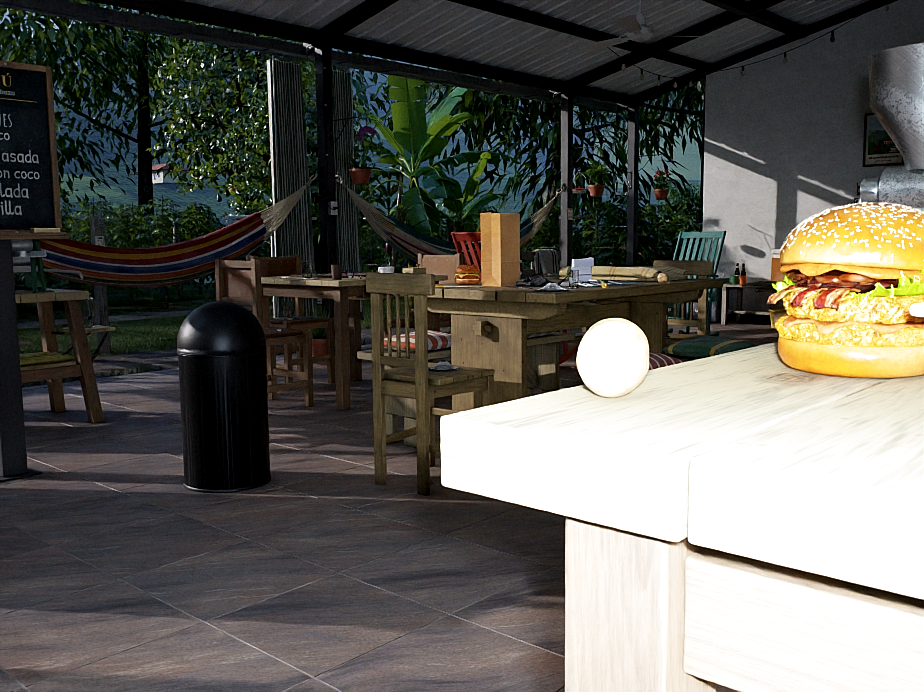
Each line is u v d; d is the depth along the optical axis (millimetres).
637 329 530
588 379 524
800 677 403
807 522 358
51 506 3339
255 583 2565
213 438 3470
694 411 492
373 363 3534
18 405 3757
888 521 337
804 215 9739
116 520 3162
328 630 2251
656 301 4433
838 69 9355
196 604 2421
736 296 10354
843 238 581
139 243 13975
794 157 9751
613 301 4613
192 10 6514
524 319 3633
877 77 1045
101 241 7818
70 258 5967
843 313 588
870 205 602
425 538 2936
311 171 10875
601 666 455
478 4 7278
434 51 8409
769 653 412
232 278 5136
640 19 7148
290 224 7509
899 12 8913
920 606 376
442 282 6182
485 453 467
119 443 4376
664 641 430
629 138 11119
